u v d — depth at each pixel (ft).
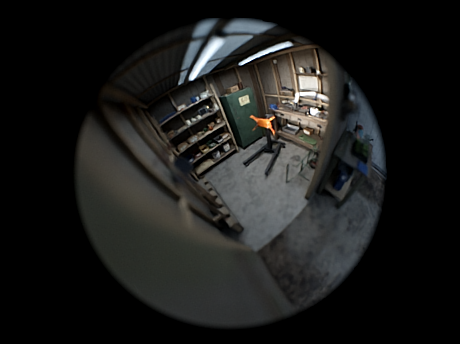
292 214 4.723
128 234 0.322
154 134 4.657
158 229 0.550
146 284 0.215
